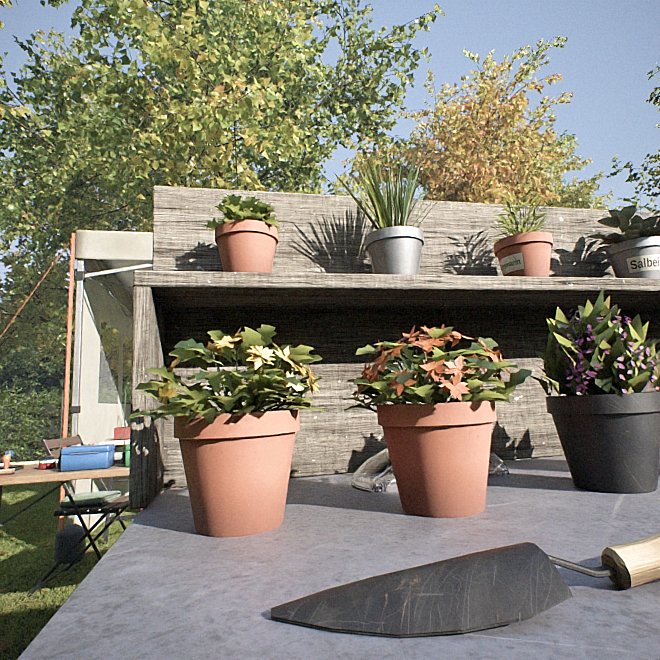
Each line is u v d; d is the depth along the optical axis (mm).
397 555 326
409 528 393
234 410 394
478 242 825
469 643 206
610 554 257
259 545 365
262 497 399
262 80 10140
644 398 478
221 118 8809
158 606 260
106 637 227
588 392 528
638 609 230
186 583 292
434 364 412
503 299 730
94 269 3816
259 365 398
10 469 1713
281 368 425
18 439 8096
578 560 300
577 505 444
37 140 17219
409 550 336
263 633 224
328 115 12737
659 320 883
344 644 210
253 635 222
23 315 23877
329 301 685
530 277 672
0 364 44622
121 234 3422
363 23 17259
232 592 275
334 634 219
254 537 388
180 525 439
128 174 10442
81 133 10776
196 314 698
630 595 246
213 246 721
